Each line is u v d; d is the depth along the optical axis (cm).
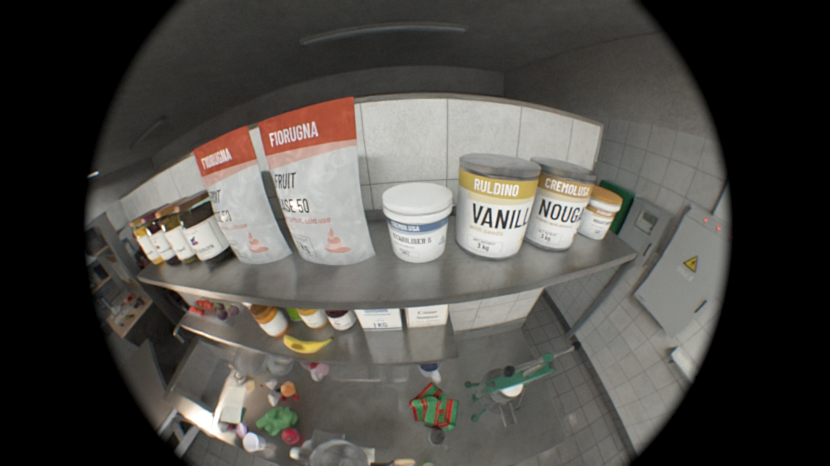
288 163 27.3
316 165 26.7
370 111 36.8
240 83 140.7
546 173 29.7
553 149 42.0
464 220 34.2
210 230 32.2
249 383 62.1
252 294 27.7
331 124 25.0
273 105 229.0
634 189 81.5
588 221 35.7
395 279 31.5
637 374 57.9
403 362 43.4
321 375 75.4
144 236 27.4
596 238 35.6
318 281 31.3
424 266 34.0
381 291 29.3
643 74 46.0
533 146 41.8
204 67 74.1
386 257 36.7
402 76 228.7
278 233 35.5
